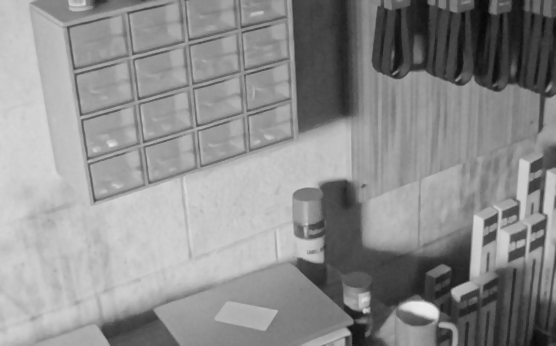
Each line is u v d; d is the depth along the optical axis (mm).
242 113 1464
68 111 1319
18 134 1423
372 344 1601
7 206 1455
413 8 1781
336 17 1707
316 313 1537
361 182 1867
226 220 1728
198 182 1659
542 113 2174
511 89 2040
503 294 1997
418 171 1955
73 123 1313
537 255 2016
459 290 1913
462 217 2133
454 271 2190
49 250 1529
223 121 1445
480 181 2125
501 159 2142
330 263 1931
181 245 1687
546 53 1922
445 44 1773
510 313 2035
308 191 1725
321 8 1679
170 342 1553
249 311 1552
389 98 1829
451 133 1973
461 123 1981
